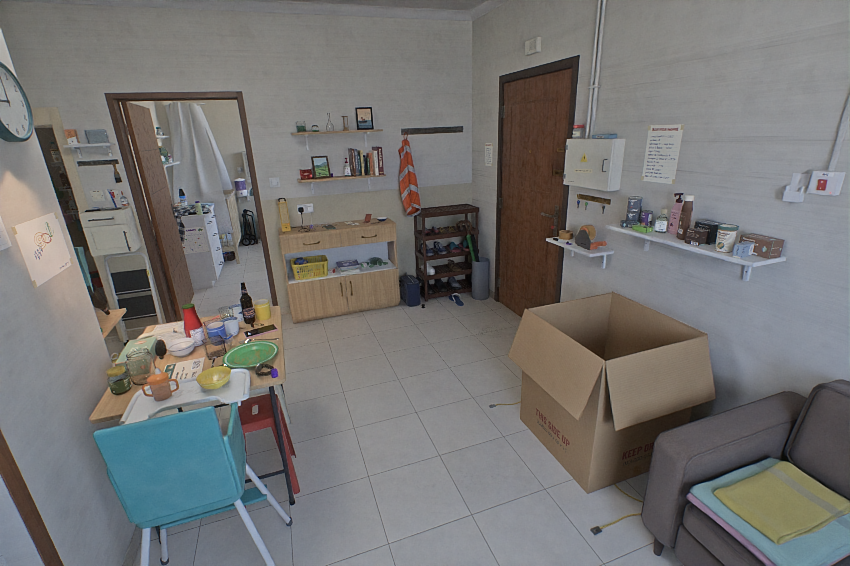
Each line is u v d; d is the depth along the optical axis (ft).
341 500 6.631
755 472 4.774
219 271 17.235
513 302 12.957
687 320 7.282
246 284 16.631
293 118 11.994
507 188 12.306
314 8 11.241
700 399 6.237
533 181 11.019
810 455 4.840
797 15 5.196
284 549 5.883
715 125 6.340
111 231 10.724
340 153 12.718
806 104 5.241
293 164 12.371
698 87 6.501
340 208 13.229
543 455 7.362
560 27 9.202
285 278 13.330
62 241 5.247
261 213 12.469
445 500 6.551
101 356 5.810
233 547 5.943
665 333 7.029
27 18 9.542
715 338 6.842
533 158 10.870
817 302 5.438
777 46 5.442
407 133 13.193
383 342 11.568
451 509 6.392
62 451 4.581
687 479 4.774
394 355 10.870
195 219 15.527
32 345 4.348
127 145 11.057
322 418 8.570
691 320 7.209
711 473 4.842
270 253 12.938
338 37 11.744
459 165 14.115
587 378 5.935
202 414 3.976
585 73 8.700
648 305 8.035
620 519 6.087
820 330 5.452
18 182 4.539
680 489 4.833
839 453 4.592
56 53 9.888
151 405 5.012
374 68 12.302
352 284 12.990
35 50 9.750
